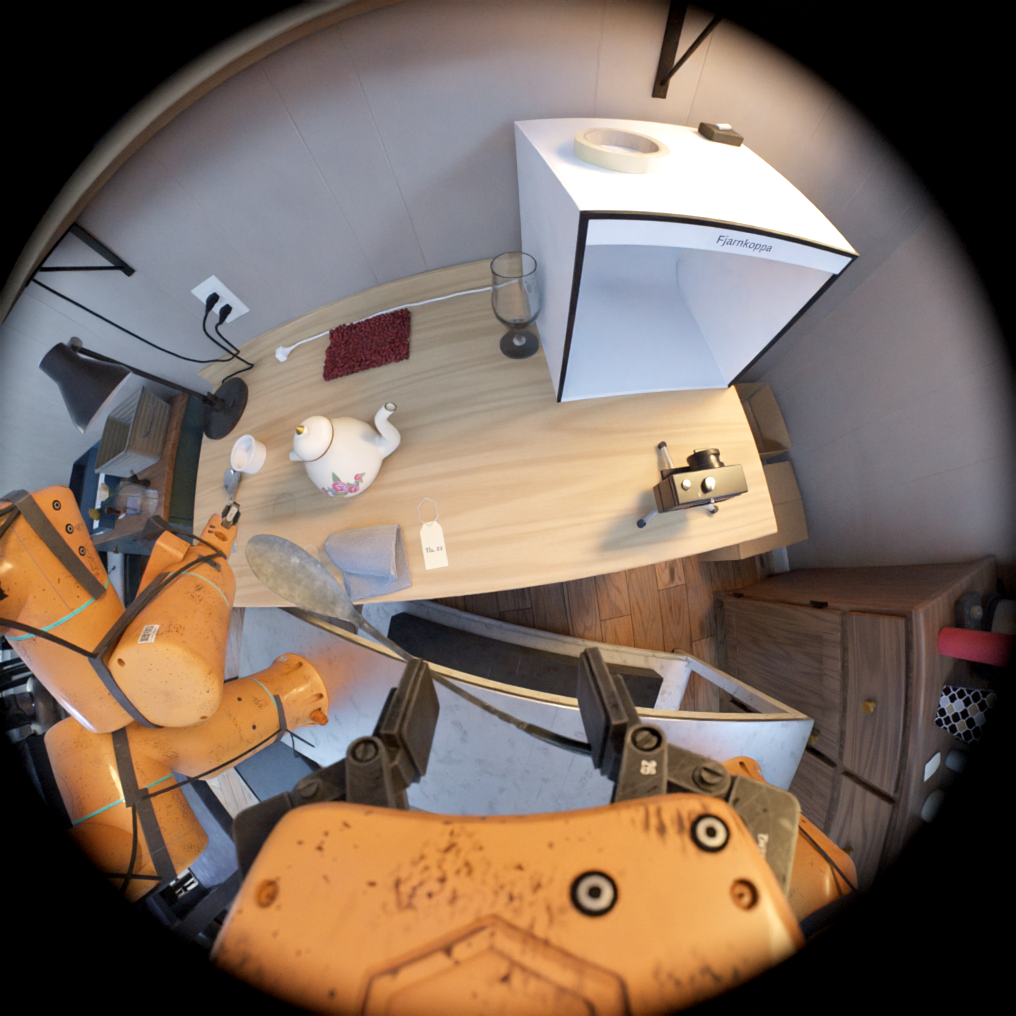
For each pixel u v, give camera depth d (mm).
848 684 368
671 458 446
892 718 245
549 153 197
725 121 193
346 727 465
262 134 179
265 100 141
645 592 1113
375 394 524
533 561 442
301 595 174
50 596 89
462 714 454
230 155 185
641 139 176
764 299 301
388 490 486
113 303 281
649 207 167
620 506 442
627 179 178
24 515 74
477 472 475
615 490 448
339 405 530
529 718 442
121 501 550
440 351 526
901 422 418
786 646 598
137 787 124
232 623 1278
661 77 156
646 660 931
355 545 430
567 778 411
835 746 359
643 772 57
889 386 431
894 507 474
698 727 400
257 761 938
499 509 461
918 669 214
